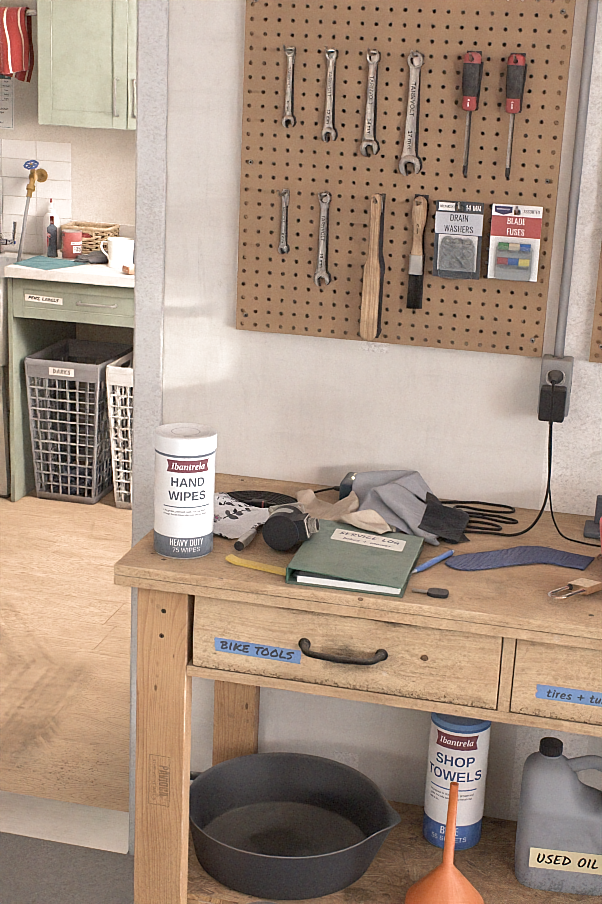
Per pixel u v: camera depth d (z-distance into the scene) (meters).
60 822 3.191
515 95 2.423
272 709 2.919
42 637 4.174
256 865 2.467
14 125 5.603
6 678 3.899
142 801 2.439
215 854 2.512
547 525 2.580
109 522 5.185
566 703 2.201
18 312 5.148
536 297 2.538
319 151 2.562
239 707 2.880
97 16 5.076
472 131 2.487
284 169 2.586
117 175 5.556
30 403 5.291
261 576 2.271
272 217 2.641
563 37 2.409
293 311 2.654
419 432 2.684
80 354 5.604
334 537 2.387
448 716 2.645
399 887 2.559
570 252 2.504
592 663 2.174
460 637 2.214
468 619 2.172
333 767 2.783
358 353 2.671
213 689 2.940
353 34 2.492
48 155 5.595
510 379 2.615
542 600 2.224
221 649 2.321
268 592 2.241
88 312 5.088
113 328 5.733
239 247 2.646
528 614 2.166
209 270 2.698
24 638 4.161
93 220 5.630
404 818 2.789
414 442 2.692
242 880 2.496
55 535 5.026
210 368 2.751
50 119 5.215
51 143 5.579
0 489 5.400
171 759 2.402
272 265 2.640
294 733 2.922
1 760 3.460
